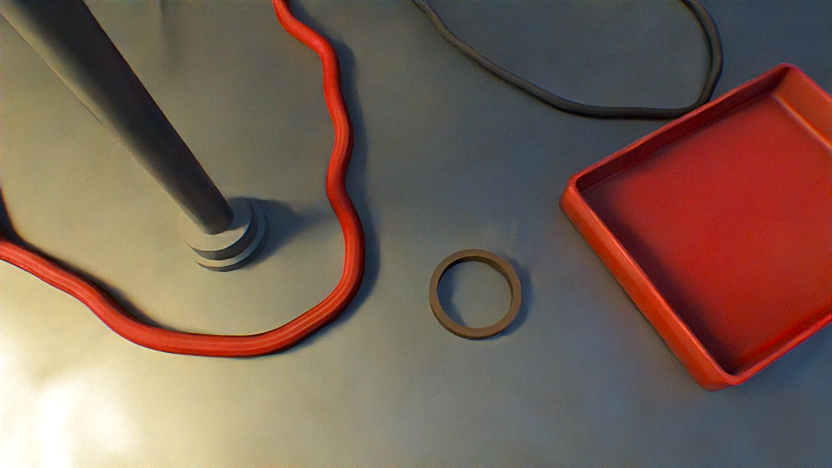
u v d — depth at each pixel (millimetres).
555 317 220
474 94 268
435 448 200
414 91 270
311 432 203
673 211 236
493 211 241
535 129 259
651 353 213
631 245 229
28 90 275
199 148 258
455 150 255
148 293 228
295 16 293
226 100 270
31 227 242
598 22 287
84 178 252
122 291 228
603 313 220
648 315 214
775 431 200
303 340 218
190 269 232
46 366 215
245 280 229
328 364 214
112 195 248
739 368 202
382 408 206
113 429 205
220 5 297
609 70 273
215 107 268
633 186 241
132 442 203
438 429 203
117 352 217
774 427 201
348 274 220
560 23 287
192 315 223
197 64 280
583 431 201
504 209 241
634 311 220
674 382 208
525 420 203
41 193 249
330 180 239
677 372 210
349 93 270
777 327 214
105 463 200
